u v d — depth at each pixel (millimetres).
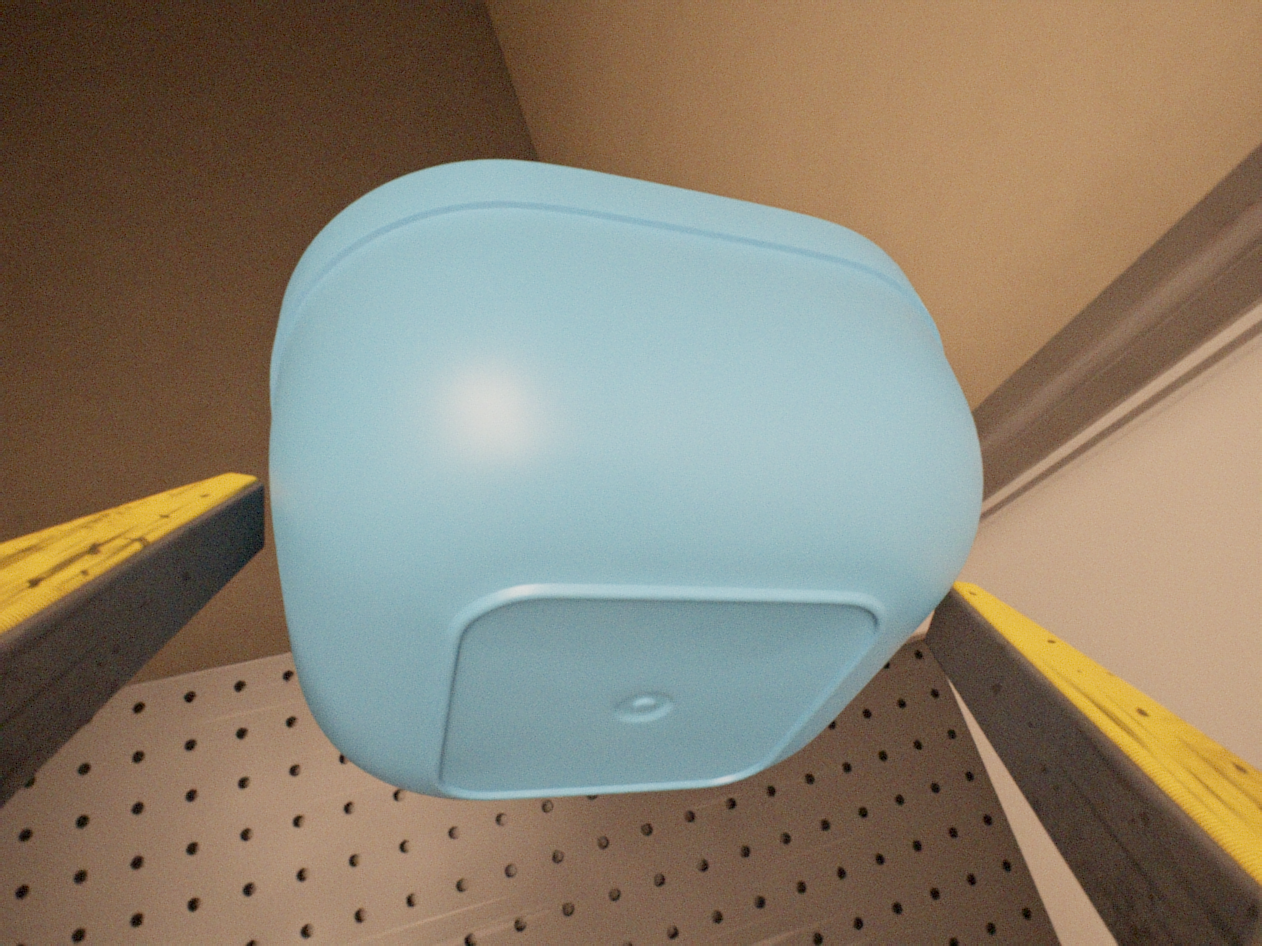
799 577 76
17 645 55
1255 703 271
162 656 1055
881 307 85
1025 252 436
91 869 337
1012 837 415
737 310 75
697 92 815
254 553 95
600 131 1178
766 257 84
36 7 1633
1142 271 247
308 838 358
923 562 81
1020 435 314
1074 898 377
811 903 382
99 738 362
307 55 1703
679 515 69
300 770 381
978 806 420
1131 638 320
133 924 332
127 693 374
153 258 1370
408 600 69
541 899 363
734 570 73
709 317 73
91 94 1536
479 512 64
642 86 967
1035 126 411
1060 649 85
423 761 93
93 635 65
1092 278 397
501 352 65
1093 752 69
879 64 524
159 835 348
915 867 399
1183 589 292
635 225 81
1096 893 65
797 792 407
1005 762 82
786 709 98
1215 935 53
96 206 1404
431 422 64
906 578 81
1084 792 69
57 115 1494
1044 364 294
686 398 68
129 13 1673
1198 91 326
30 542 68
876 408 75
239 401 1263
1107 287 260
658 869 378
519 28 1578
